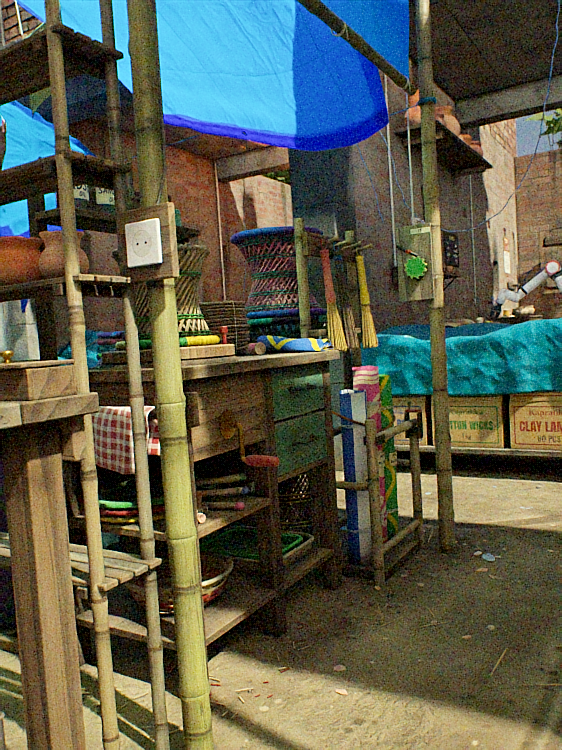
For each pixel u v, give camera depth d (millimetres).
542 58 5380
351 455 2232
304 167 3944
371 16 2031
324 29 2146
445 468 2400
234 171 7620
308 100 2410
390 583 2167
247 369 1660
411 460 2491
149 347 1590
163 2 2260
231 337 2150
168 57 2523
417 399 3741
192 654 1291
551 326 3335
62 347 5769
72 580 1221
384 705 1464
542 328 3357
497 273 7633
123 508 1626
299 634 1839
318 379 2071
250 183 8436
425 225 2355
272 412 1829
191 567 1287
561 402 3335
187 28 2320
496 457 4098
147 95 1232
